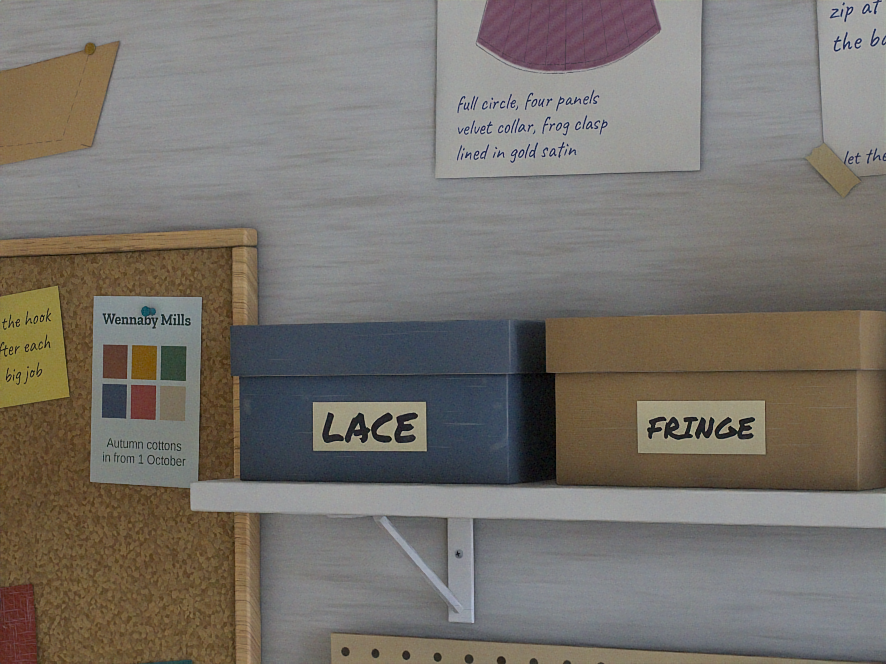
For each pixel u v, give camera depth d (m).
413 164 1.655
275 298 1.714
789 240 1.510
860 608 1.483
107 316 1.774
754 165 1.523
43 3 1.828
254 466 1.507
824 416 1.309
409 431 1.452
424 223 1.650
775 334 1.322
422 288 1.650
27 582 1.812
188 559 1.734
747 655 1.499
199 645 1.728
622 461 1.380
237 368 1.509
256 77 1.725
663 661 1.526
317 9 1.698
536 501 1.378
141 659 1.755
